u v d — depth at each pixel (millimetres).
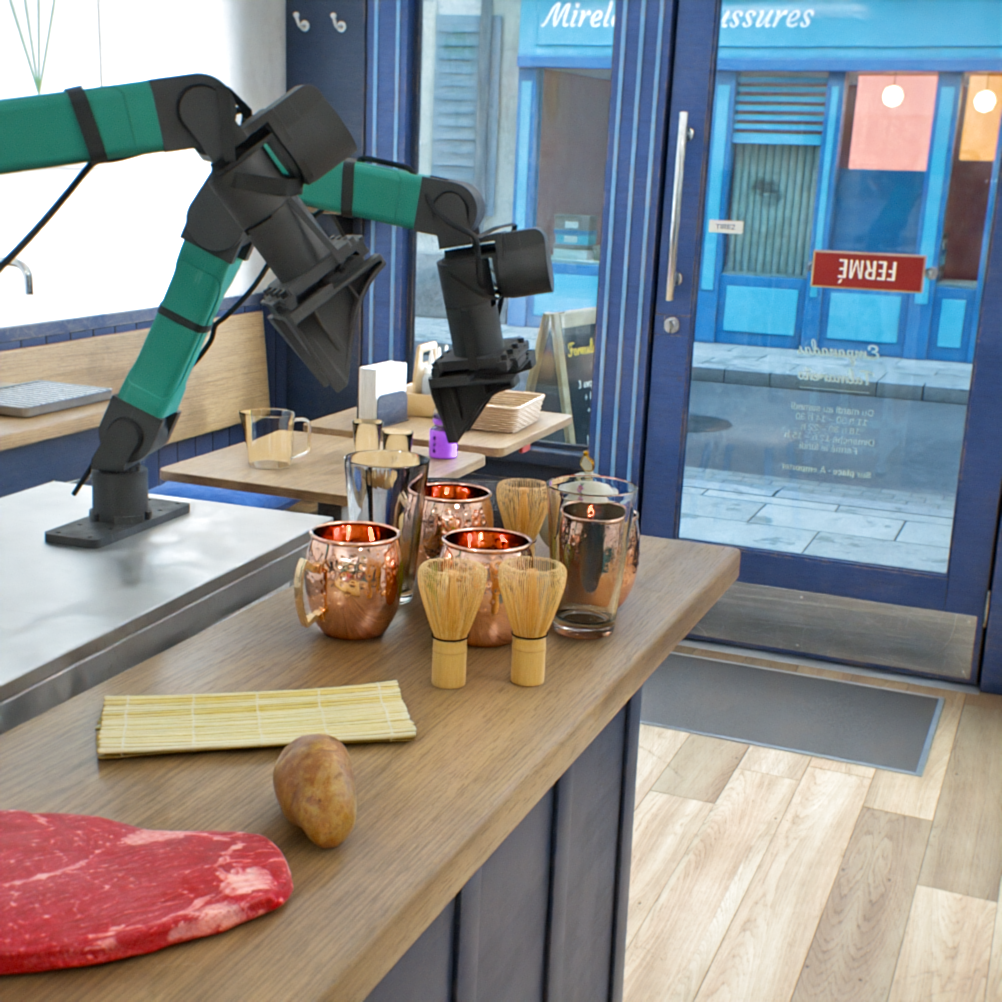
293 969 866
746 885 3214
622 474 4725
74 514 1787
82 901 897
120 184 4120
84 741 1172
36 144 1210
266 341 4937
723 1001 2779
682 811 3552
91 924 873
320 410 5070
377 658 1382
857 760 3894
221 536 1717
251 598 1648
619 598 1539
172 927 877
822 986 2847
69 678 1336
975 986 2880
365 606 1404
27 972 856
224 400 4660
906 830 3517
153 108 1220
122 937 863
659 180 4493
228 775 1119
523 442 4067
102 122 1219
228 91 1222
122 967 863
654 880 3214
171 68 4278
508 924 1509
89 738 1178
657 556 1771
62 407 3214
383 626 1431
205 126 1229
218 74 4501
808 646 4636
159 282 4342
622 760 1857
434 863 997
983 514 4364
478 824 1060
